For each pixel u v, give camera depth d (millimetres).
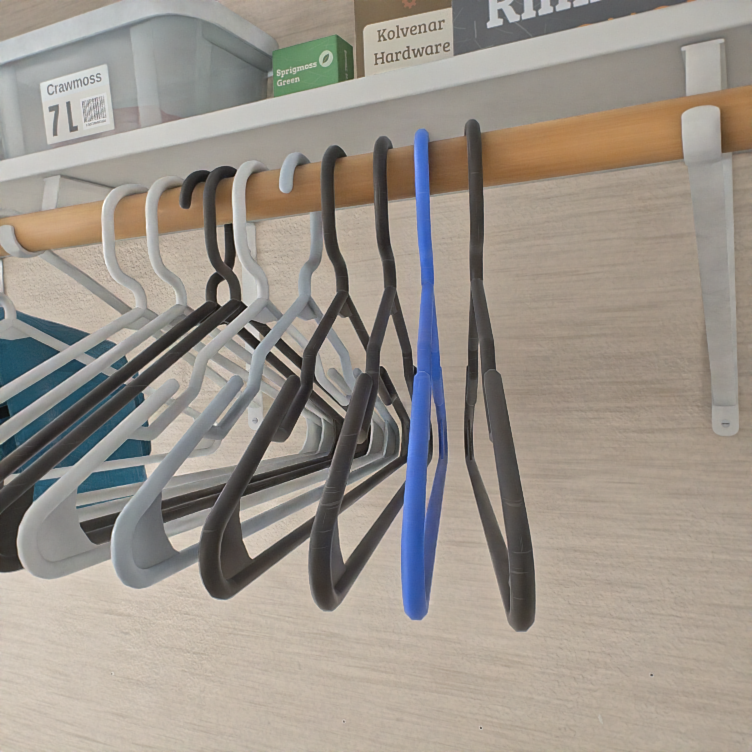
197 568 963
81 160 616
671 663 705
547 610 757
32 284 1083
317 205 486
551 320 745
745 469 671
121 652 1030
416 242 807
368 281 836
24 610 1118
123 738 1035
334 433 698
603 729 737
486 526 385
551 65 441
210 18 719
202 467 953
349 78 739
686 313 688
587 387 731
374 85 492
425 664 822
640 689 719
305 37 861
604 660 734
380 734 850
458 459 795
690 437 690
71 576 1069
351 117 522
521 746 775
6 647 1140
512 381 765
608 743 735
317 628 884
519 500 263
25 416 435
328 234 460
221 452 938
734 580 678
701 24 403
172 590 984
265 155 610
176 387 422
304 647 893
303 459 671
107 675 1044
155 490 324
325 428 707
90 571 1052
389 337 826
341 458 311
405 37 673
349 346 850
